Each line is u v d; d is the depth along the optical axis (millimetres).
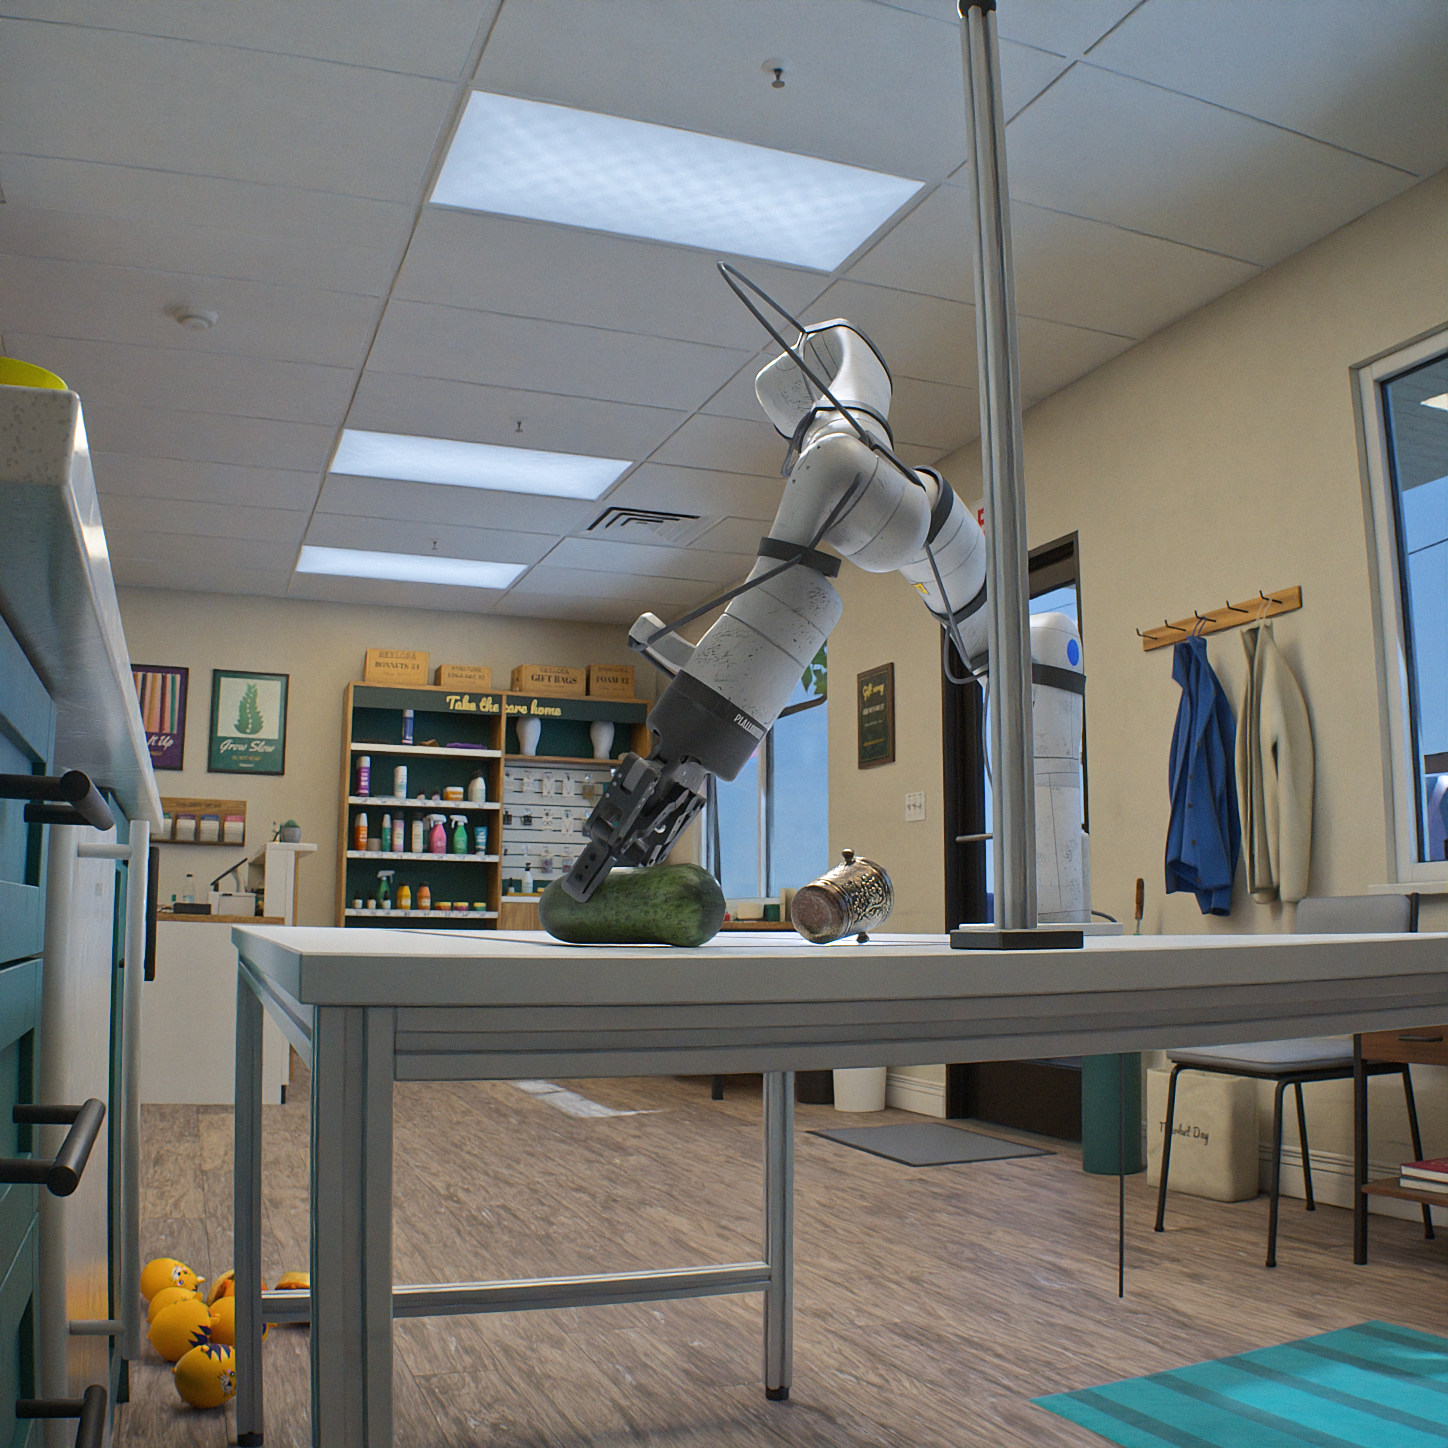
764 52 2942
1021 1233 3295
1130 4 2735
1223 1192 3566
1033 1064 4921
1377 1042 2829
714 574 7603
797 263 3966
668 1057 726
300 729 8073
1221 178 3411
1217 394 4113
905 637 5891
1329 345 3674
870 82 3052
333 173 3425
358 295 4150
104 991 1180
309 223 3683
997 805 858
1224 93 3030
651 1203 3704
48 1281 764
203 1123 4848
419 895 7973
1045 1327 2488
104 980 1176
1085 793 4638
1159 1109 3819
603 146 3334
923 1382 2192
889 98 3115
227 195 3510
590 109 3167
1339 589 3610
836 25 2840
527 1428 1967
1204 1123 3655
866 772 6147
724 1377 2229
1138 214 3622
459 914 7913
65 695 774
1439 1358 2122
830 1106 5733
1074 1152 4468
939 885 5496
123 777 1249
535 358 4656
